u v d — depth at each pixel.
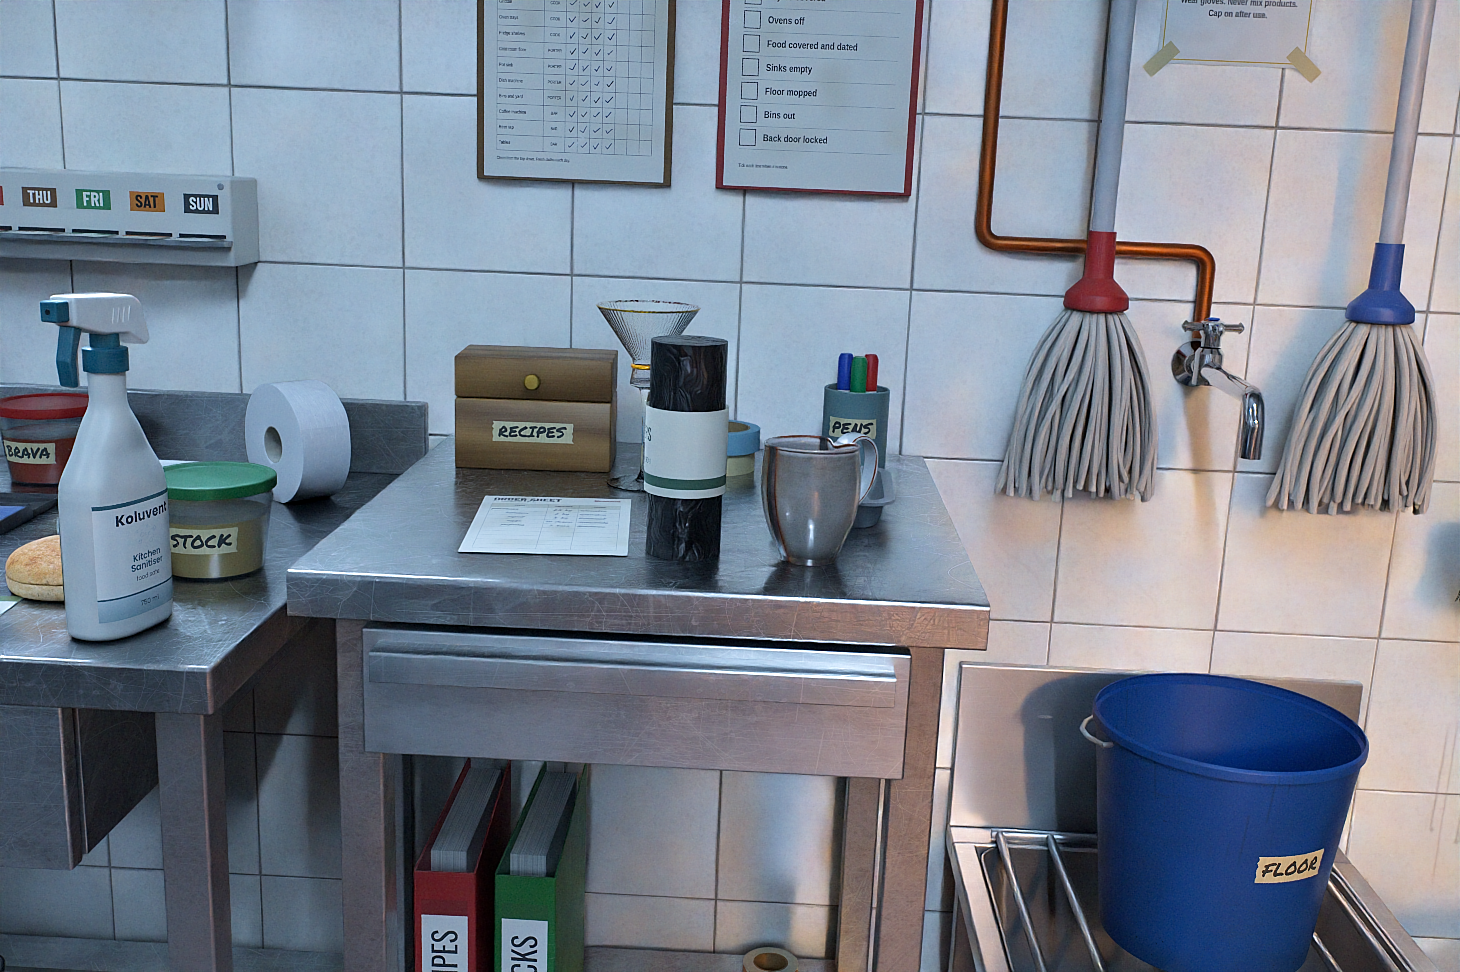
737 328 1.730
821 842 1.878
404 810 1.816
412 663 1.173
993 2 1.618
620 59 1.647
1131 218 1.684
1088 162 1.671
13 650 1.122
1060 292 1.706
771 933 1.911
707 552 1.268
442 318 1.739
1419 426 1.585
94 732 1.181
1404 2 1.620
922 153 1.676
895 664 1.191
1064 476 1.620
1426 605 1.778
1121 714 1.640
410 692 1.211
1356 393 1.558
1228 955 1.472
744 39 1.637
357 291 1.735
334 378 1.760
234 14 1.666
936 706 1.224
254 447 1.632
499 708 1.211
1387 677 1.801
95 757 1.185
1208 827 1.433
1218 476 1.750
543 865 1.488
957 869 1.745
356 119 1.689
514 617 1.187
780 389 1.744
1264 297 1.699
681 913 1.909
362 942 1.294
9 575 1.244
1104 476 1.621
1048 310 1.712
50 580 1.230
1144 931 1.510
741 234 1.705
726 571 1.236
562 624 1.187
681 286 1.720
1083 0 1.631
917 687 1.221
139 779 1.271
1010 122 1.664
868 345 1.729
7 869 1.928
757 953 1.836
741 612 1.180
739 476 1.602
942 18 1.640
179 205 1.634
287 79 1.681
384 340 1.747
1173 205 1.679
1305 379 1.604
